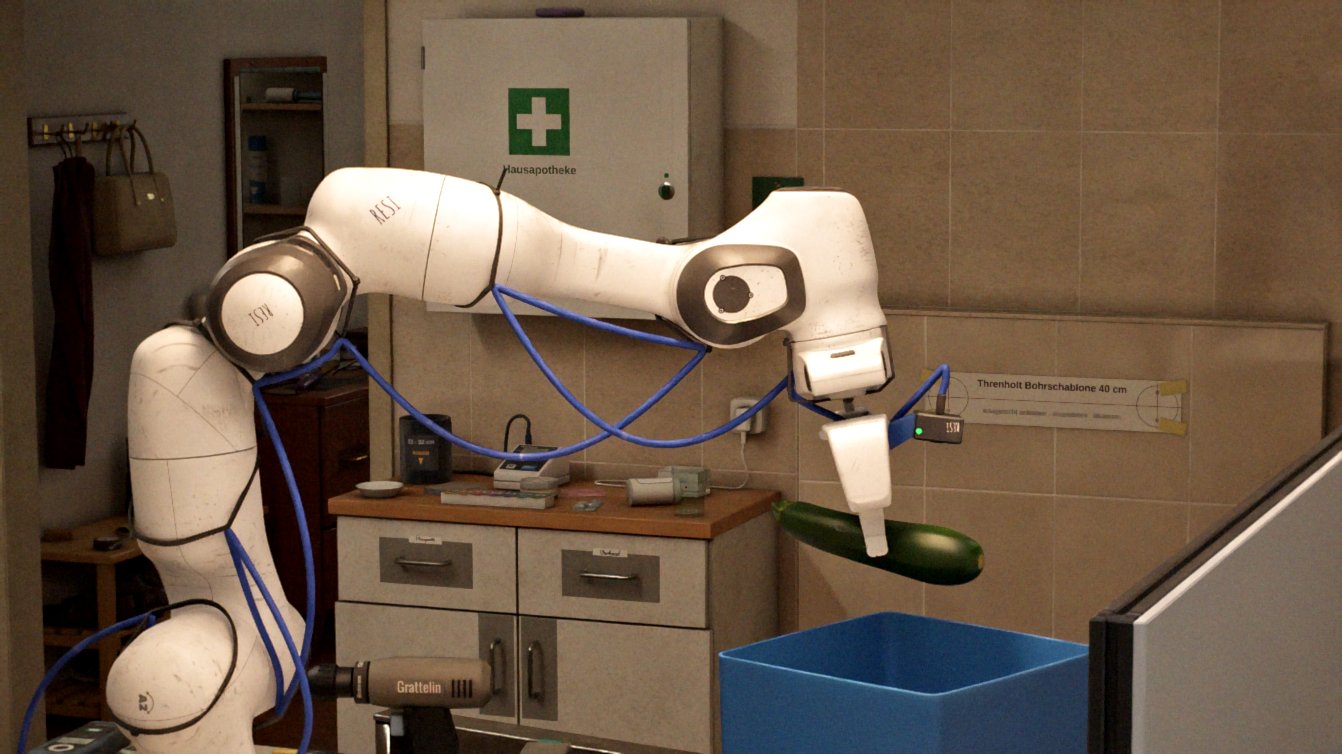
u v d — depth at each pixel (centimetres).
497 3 572.9
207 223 803.7
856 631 261.4
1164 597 130.2
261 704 248.8
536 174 552.6
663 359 568.9
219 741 242.0
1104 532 533.1
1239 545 143.3
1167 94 526.3
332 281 239.5
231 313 236.2
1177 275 529.6
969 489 541.7
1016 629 541.6
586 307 552.1
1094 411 531.0
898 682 264.3
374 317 589.9
